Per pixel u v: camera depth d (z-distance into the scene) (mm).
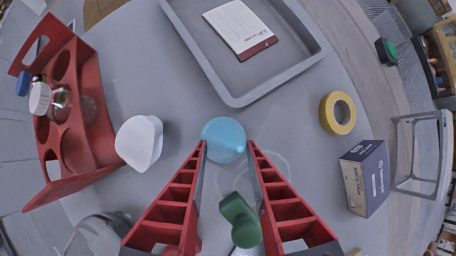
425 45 1428
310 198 207
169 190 75
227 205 163
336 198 214
